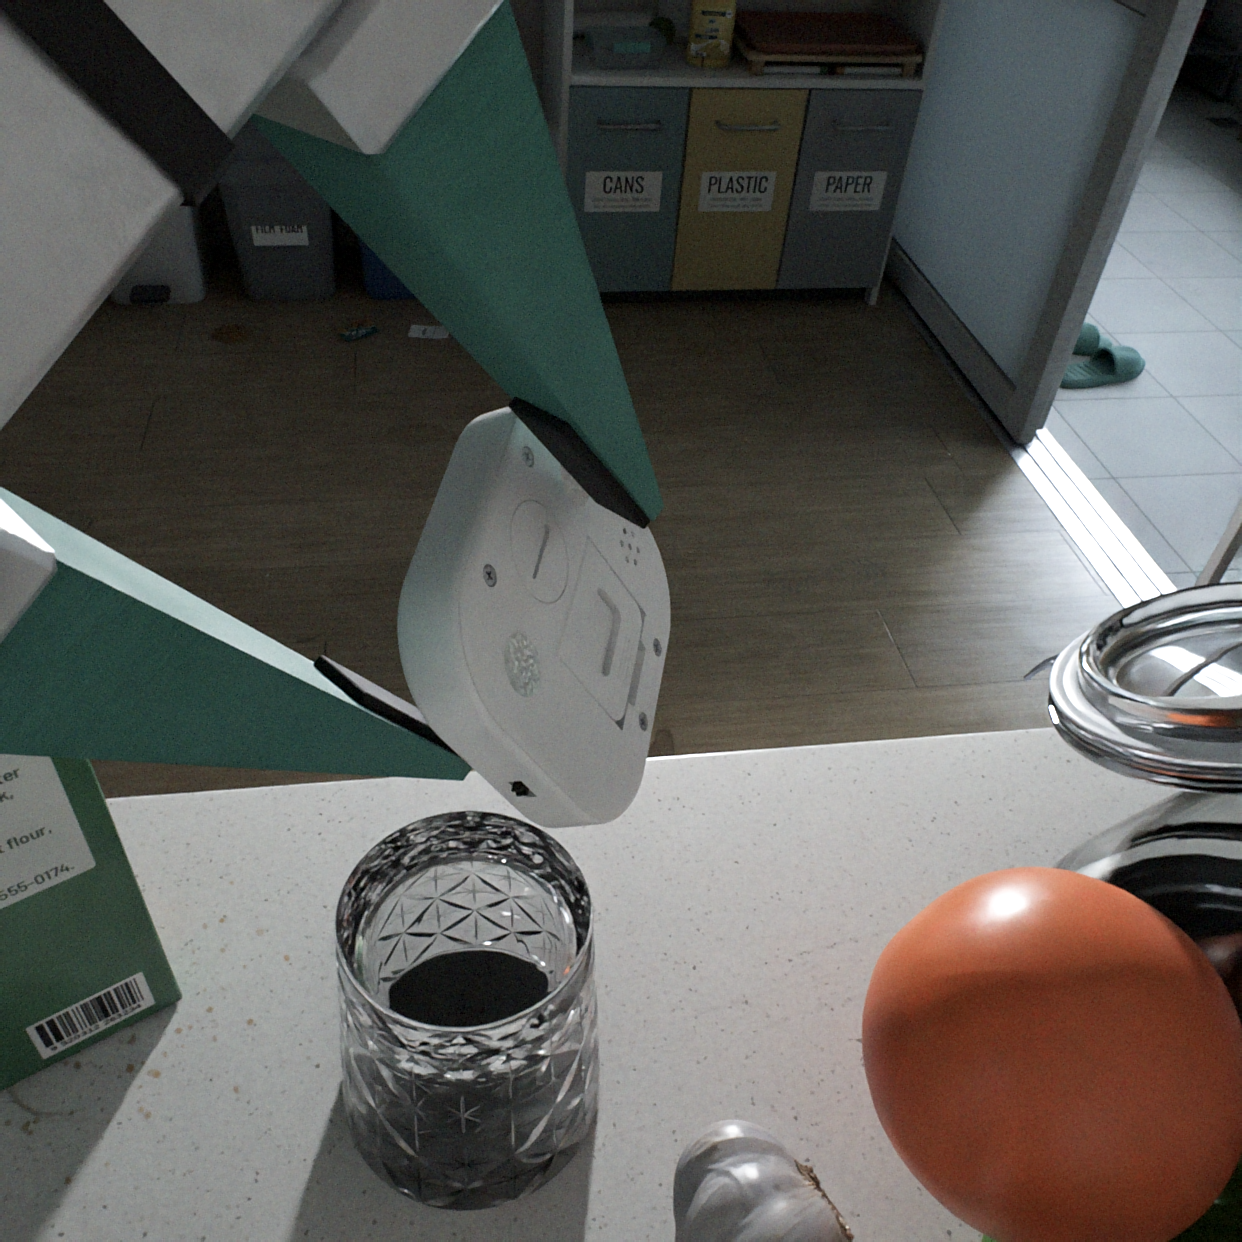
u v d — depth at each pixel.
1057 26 2.097
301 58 0.100
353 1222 0.335
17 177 0.079
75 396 2.265
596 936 0.413
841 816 0.461
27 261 0.082
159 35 0.081
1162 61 1.807
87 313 0.087
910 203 2.763
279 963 0.398
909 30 2.453
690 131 2.397
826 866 0.442
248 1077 0.367
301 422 2.237
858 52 2.354
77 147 0.081
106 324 2.494
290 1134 0.354
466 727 0.163
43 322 0.085
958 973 0.284
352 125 0.105
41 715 0.115
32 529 0.114
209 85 0.085
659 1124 0.362
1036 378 2.215
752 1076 0.376
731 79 2.336
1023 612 1.912
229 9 0.084
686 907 0.424
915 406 2.411
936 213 2.629
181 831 0.438
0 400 0.085
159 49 0.082
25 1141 0.348
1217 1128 0.265
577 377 0.153
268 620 1.798
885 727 1.692
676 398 2.383
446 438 2.221
